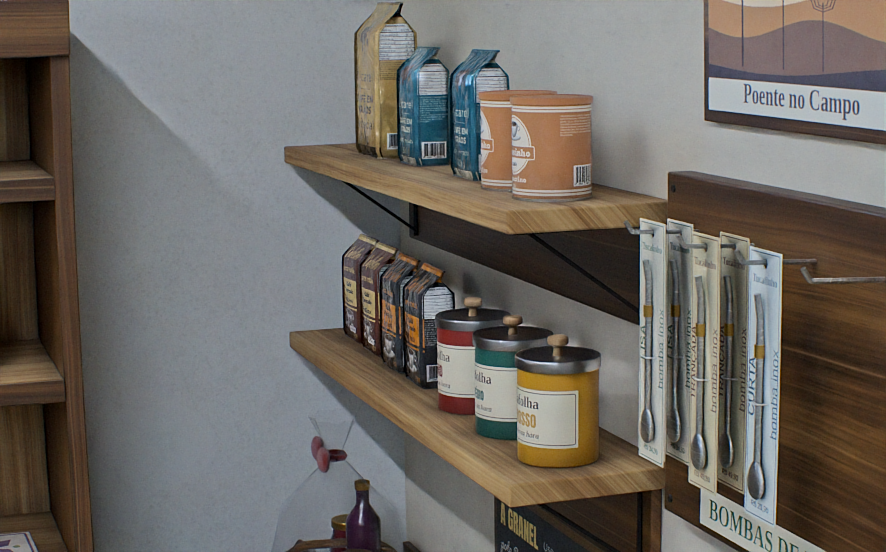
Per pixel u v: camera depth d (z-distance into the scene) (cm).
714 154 192.0
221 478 300.7
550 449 206.3
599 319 225.4
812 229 166.6
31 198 245.2
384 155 264.0
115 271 289.1
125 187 287.5
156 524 297.9
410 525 311.1
